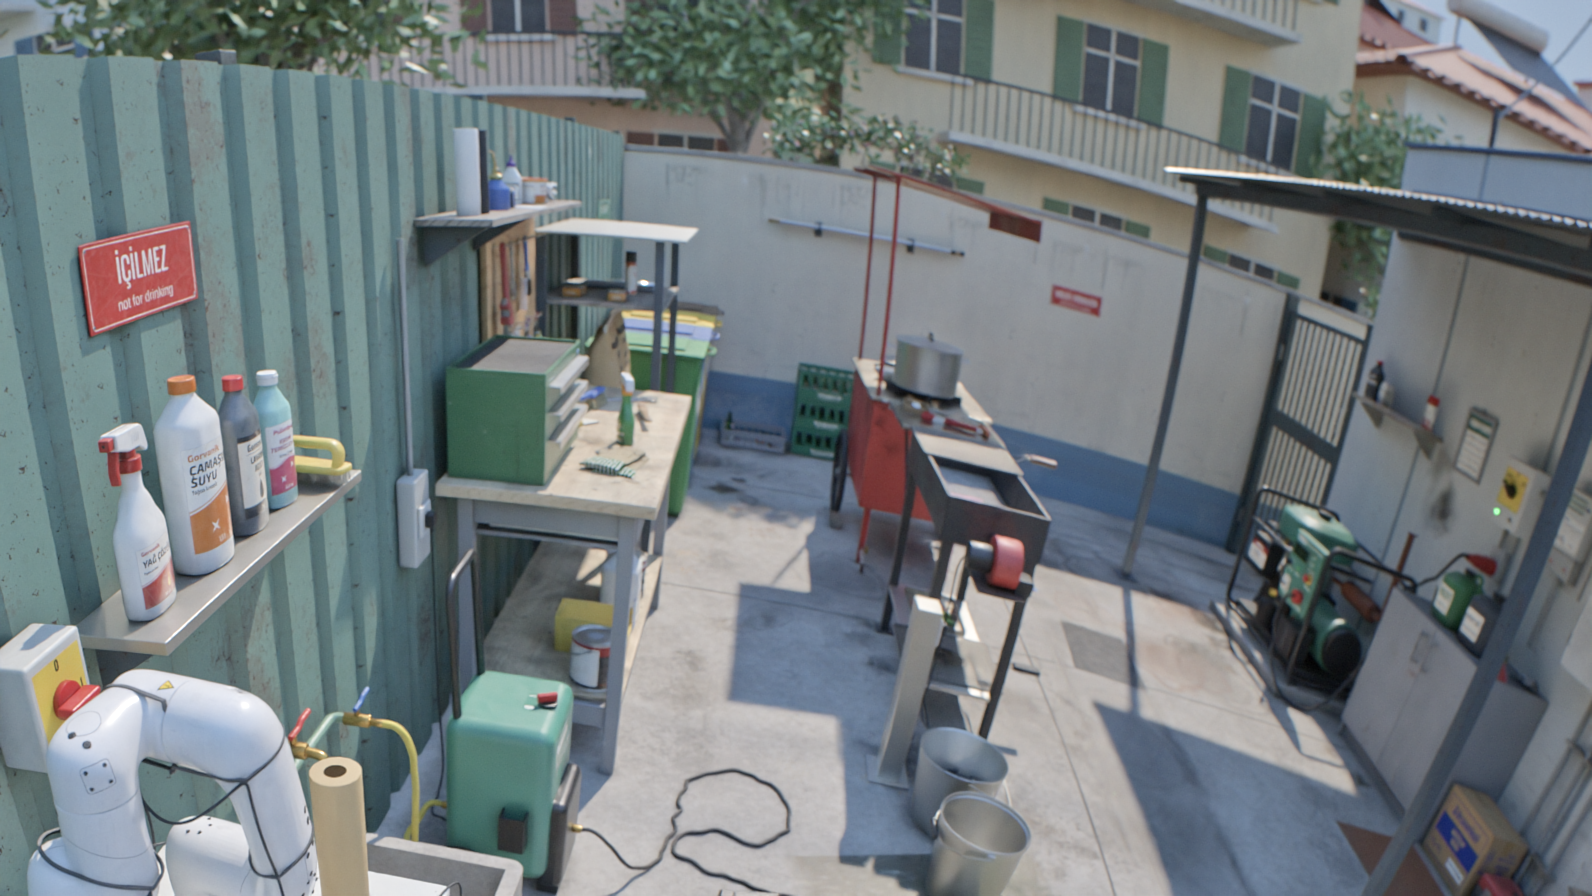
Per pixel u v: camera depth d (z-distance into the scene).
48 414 1.186
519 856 2.575
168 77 1.161
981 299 4.797
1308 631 3.423
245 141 1.382
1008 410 5.177
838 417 5.605
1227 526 4.876
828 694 3.430
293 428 1.826
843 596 4.073
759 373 5.740
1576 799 1.847
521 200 2.711
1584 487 1.659
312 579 2.121
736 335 5.631
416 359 2.382
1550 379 1.734
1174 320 4.253
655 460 2.766
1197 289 4.047
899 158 4.576
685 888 2.682
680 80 10.340
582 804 2.986
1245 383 4.242
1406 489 2.870
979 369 5.096
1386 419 2.953
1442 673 2.394
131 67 1.061
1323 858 2.591
